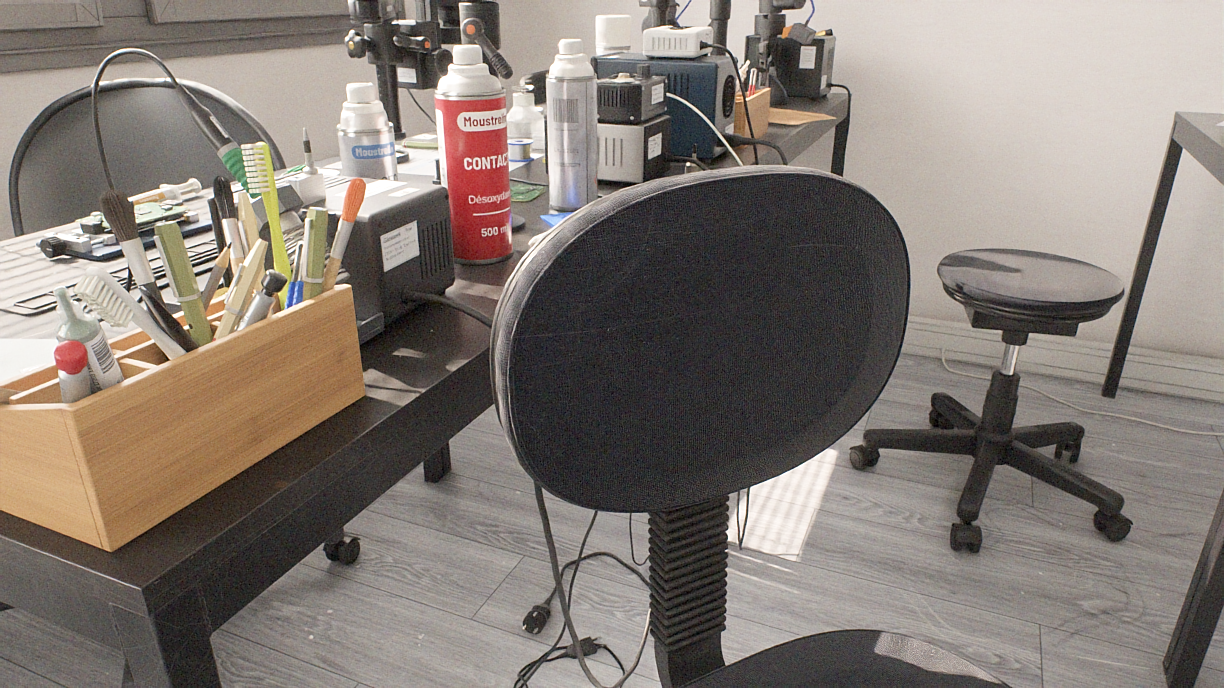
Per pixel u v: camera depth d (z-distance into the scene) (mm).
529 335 540
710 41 1398
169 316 439
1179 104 2032
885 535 1667
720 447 640
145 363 478
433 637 1405
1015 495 1799
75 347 394
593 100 1042
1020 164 2219
